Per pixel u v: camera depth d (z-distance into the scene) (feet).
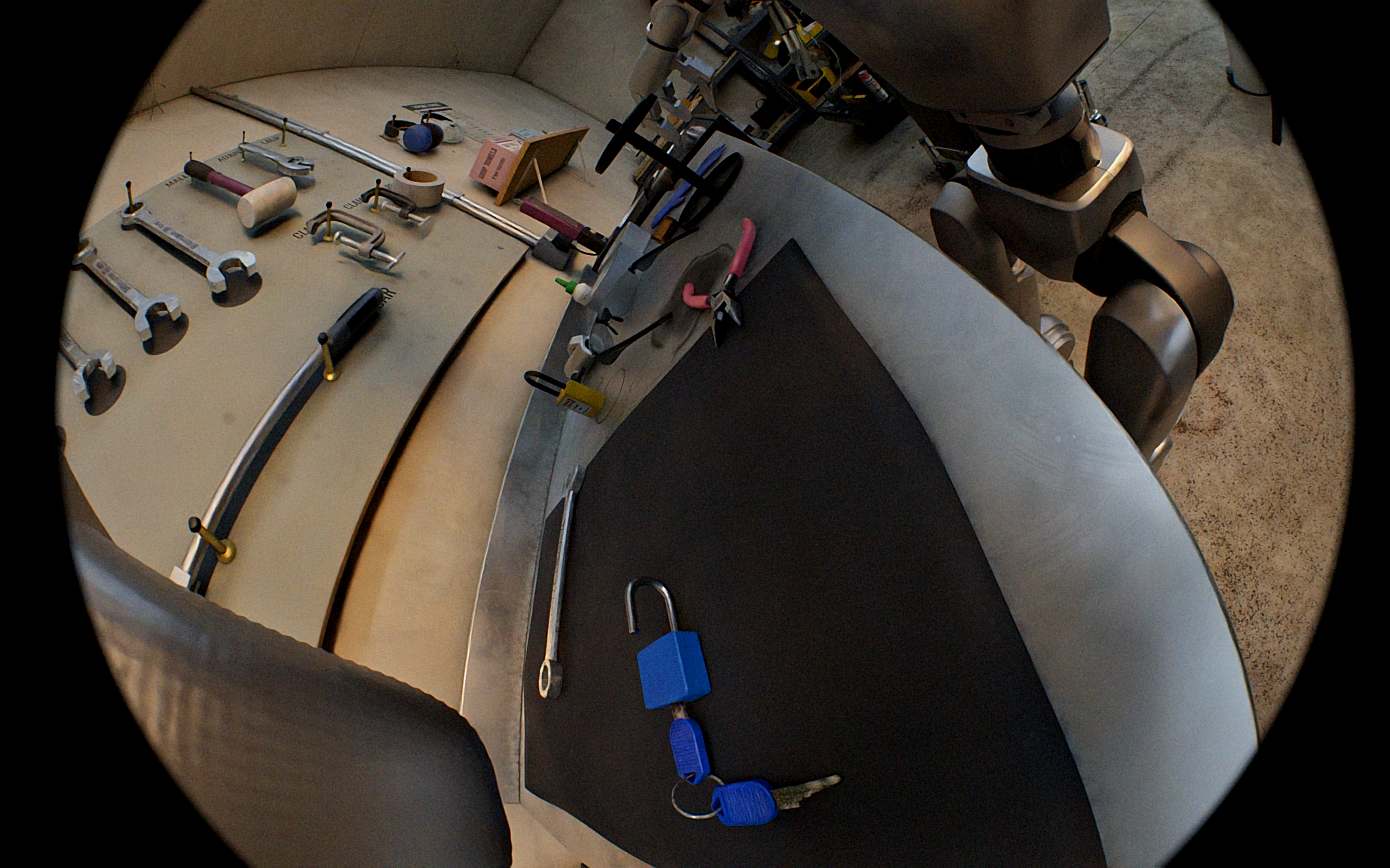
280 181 0.823
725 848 0.213
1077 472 0.180
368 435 0.985
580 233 2.216
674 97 1.383
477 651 0.865
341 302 1.120
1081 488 0.174
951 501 0.252
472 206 2.240
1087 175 0.401
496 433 1.510
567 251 2.582
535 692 0.756
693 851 0.231
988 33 0.236
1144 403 0.448
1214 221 0.814
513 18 5.021
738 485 0.485
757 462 0.469
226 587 0.369
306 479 0.737
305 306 0.967
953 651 0.196
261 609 0.433
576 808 0.412
